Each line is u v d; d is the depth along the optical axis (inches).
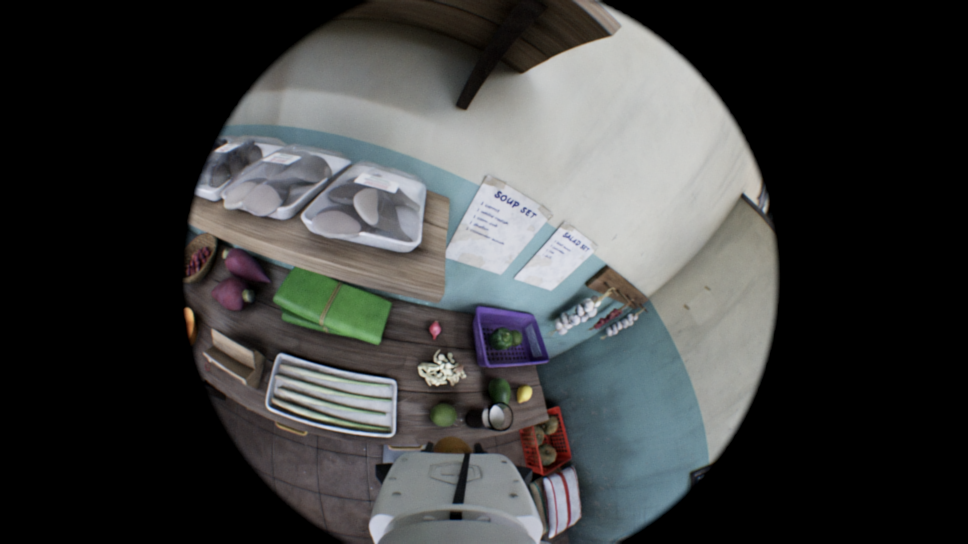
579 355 51.04
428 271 7.64
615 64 5.47
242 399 4.76
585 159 12.23
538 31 2.64
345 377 13.40
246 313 9.35
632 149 11.06
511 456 37.89
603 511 16.65
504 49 3.49
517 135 10.79
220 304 6.77
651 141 10.05
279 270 14.67
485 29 3.51
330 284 14.69
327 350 13.97
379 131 9.13
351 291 15.88
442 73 6.99
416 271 7.28
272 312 11.85
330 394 11.33
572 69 6.68
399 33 4.04
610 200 15.38
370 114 8.04
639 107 7.85
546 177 13.47
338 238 5.97
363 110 7.67
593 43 4.52
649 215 16.99
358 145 9.42
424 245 8.59
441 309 25.48
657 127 8.79
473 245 17.90
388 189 6.93
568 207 15.85
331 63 4.04
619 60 5.05
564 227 17.41
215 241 6.90
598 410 38.20
